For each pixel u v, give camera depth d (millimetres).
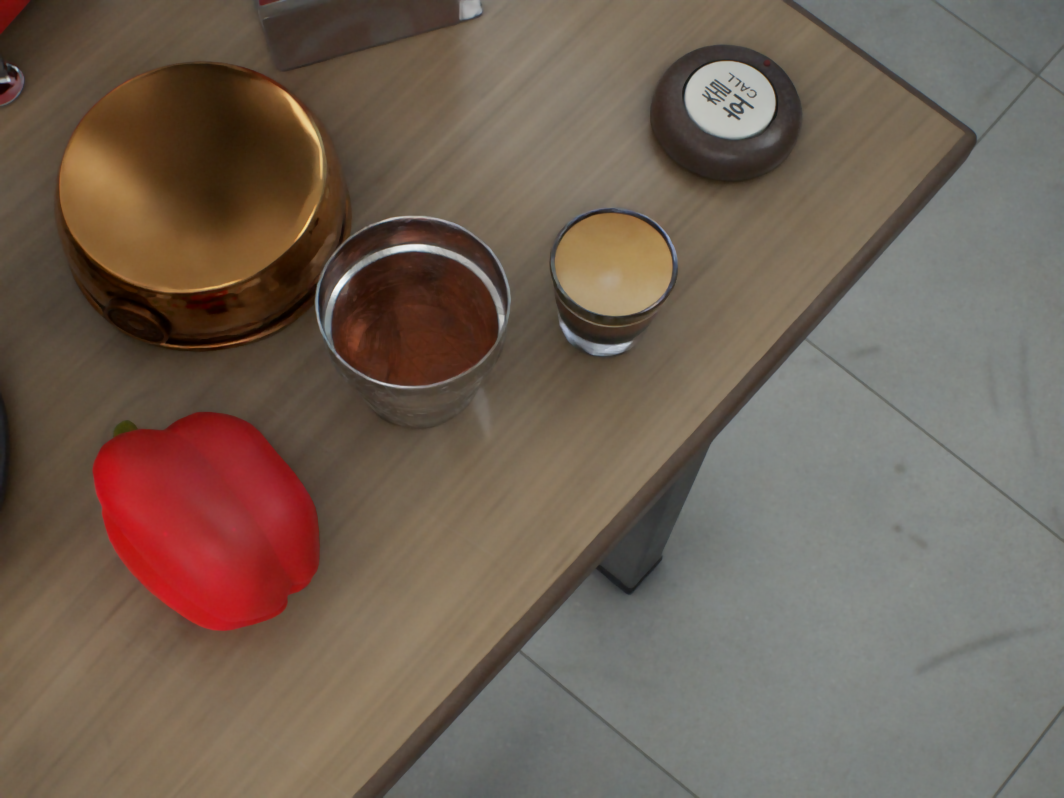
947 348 1552
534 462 701
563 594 687
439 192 742
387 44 767
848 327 1556
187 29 767
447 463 700
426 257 677
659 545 1369
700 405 712
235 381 709
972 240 1592
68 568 679
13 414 700
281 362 712
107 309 682
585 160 750
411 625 676
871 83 770
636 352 720
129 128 693
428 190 742
